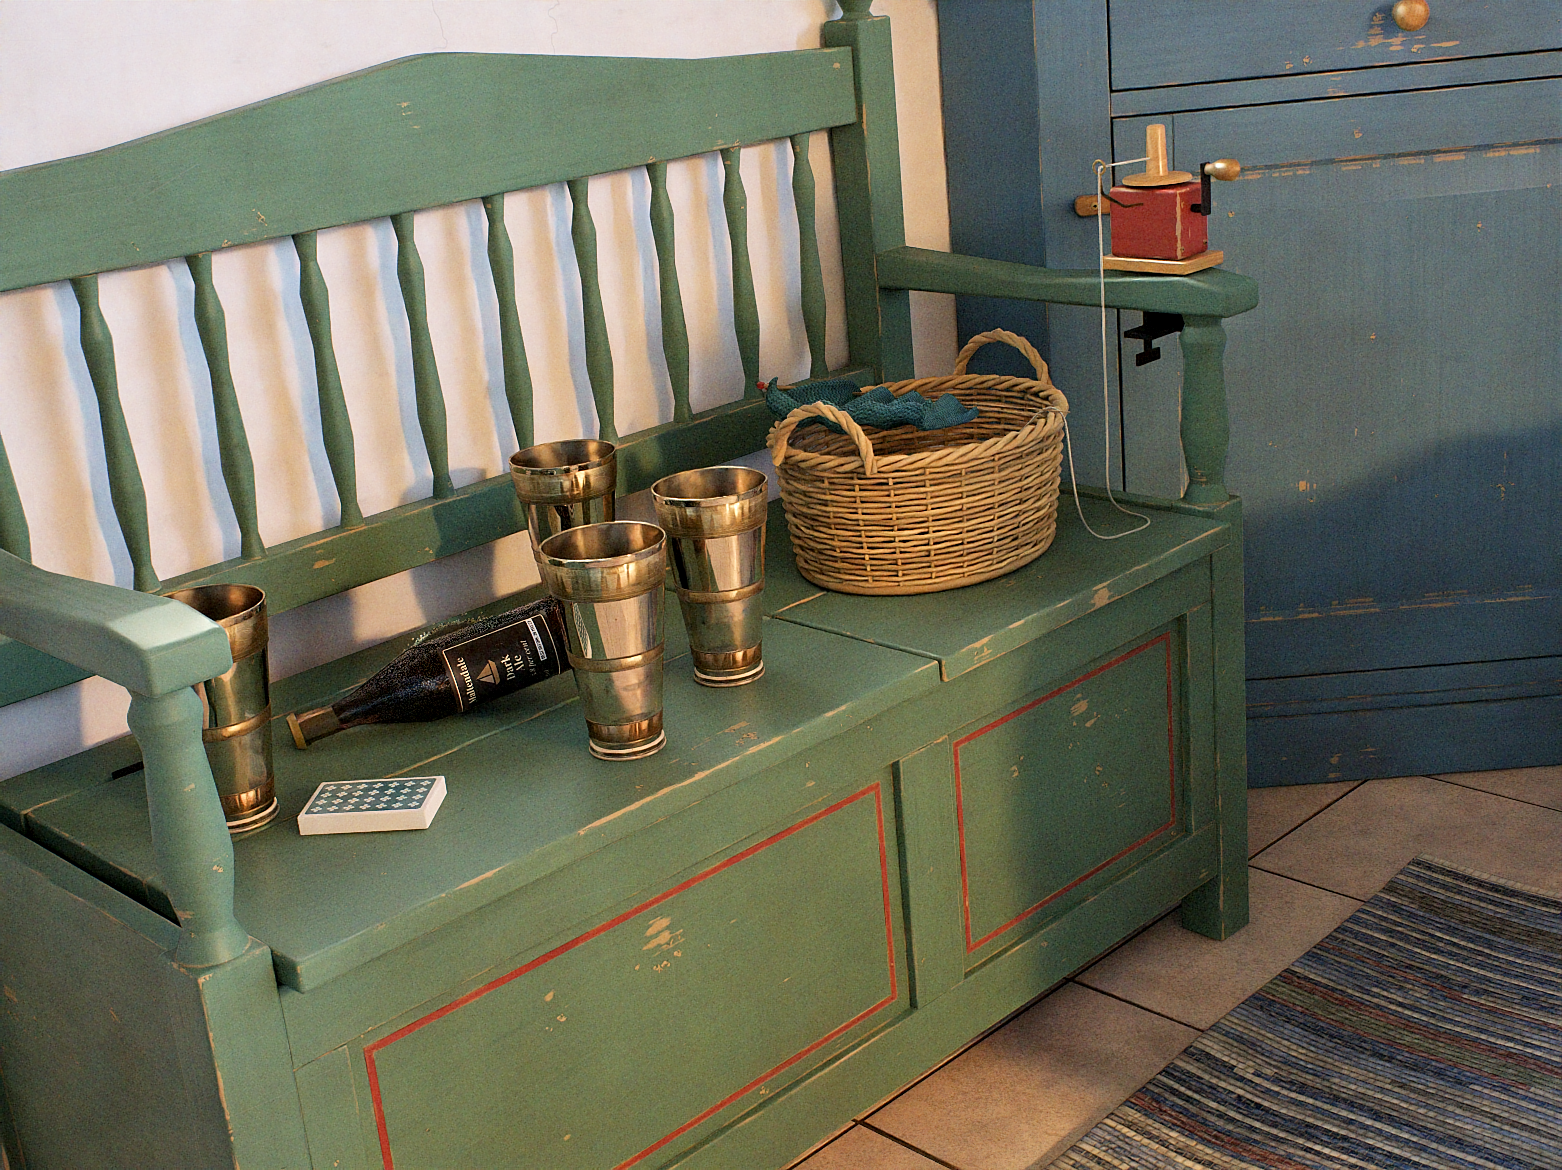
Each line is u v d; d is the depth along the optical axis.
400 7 1.676
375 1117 1.291
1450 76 2.061
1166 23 2.044
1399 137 2.080
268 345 1.642
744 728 1.466
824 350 2.048
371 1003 1.261
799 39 2.002
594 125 1.780
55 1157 1.494
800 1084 1.573
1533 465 2.195
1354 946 1.940
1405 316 2.142
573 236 1.806
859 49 1.986
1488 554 2.228
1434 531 2.220
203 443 1.616
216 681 1.324
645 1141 1.472
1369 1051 1.774
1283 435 2.185
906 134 2.136
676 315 1.894
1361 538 2.223
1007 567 1.734
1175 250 1.789
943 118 2.173
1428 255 2.121
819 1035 1.592
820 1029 1.591
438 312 1.754
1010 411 1.736
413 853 1.315
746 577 1.517
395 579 1.770
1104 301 1.857
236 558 1.629
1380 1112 1.687
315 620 1.720
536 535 1.642
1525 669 2.273
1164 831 1.900
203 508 1.627
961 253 2.203
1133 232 1.815
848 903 1.589
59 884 1.325
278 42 1.603
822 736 1.479
